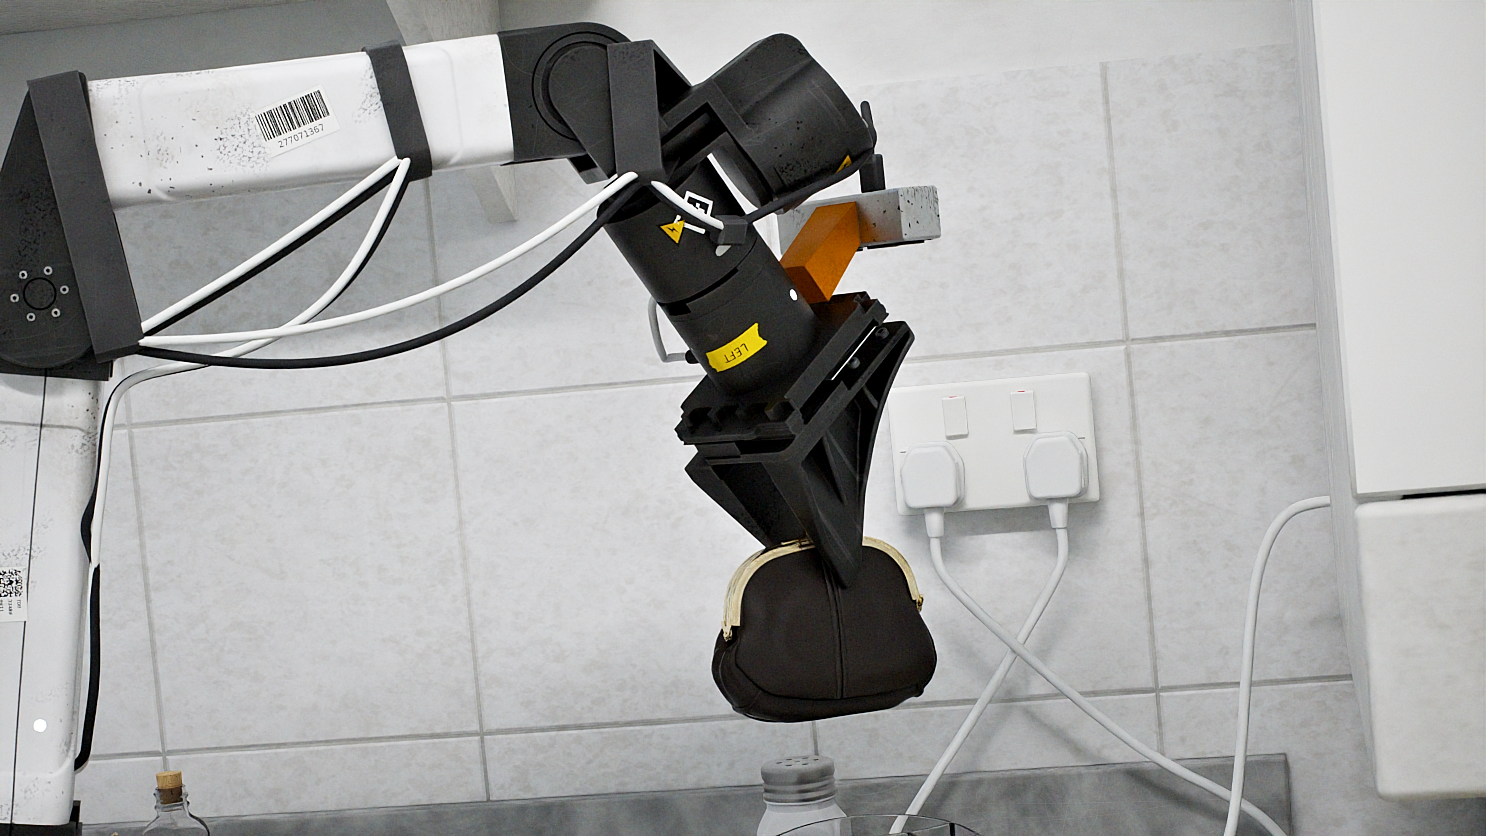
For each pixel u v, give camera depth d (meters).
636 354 1.754
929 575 1.735
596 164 1.322
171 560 1.812
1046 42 1.703
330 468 1.791
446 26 1.634
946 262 1.719
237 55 1.783
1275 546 1.701
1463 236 1.147
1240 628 1.708
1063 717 1.729
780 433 1.353
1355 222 1.154
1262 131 1.684
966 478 1.707
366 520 1.789
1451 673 1.157
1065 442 1.672
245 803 1.816
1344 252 1.155
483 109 1.314
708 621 1.759
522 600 1.777
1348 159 1.152
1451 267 1.149
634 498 1.761
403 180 1.307
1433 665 1.158
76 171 1.269
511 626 1.780
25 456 1.293
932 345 1.724
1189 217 1.694
